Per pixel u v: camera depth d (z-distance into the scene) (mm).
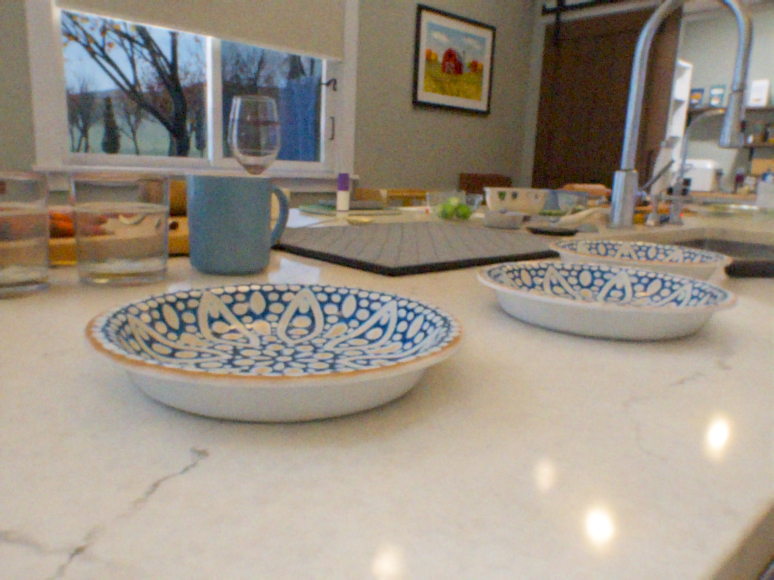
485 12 4132
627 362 378
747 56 1122
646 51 1260
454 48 3969
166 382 259
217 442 247
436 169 4074
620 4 4013
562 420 285
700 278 649
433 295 552
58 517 192
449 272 679
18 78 2356
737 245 1513
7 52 2317
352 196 3614
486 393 315
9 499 200
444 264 682
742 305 569
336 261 695
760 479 237
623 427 280
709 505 216
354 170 3589
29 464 223
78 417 265
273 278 599
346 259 680
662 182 2408
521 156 4708
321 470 228
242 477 221
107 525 189
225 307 397
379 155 3703
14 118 2371
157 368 244
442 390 317
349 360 341
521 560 181
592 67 4161
